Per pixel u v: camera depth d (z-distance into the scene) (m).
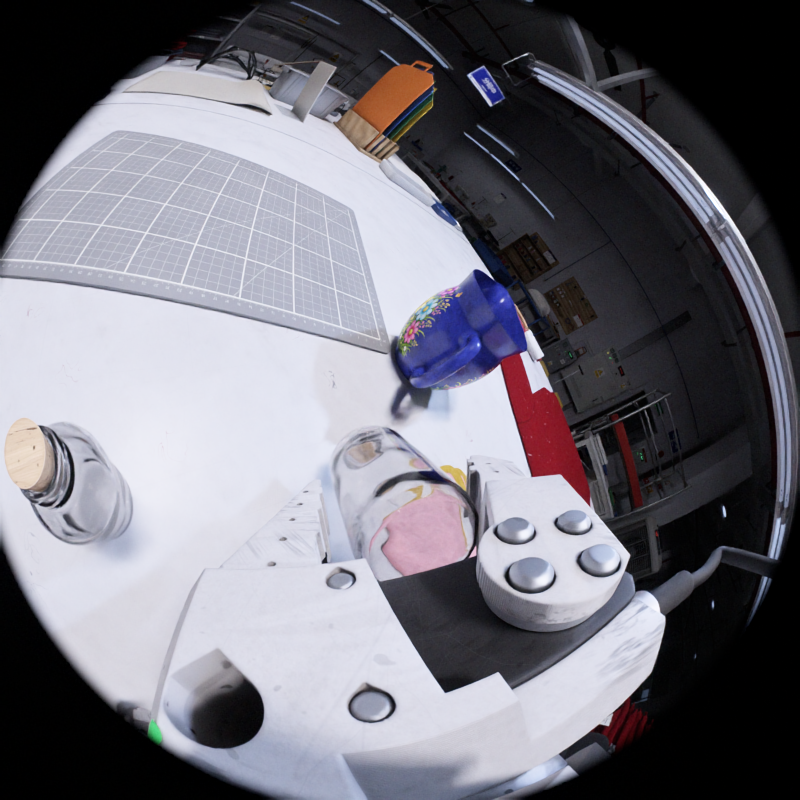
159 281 0.136
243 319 0.186
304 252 0.264
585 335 4.718
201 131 0.208
